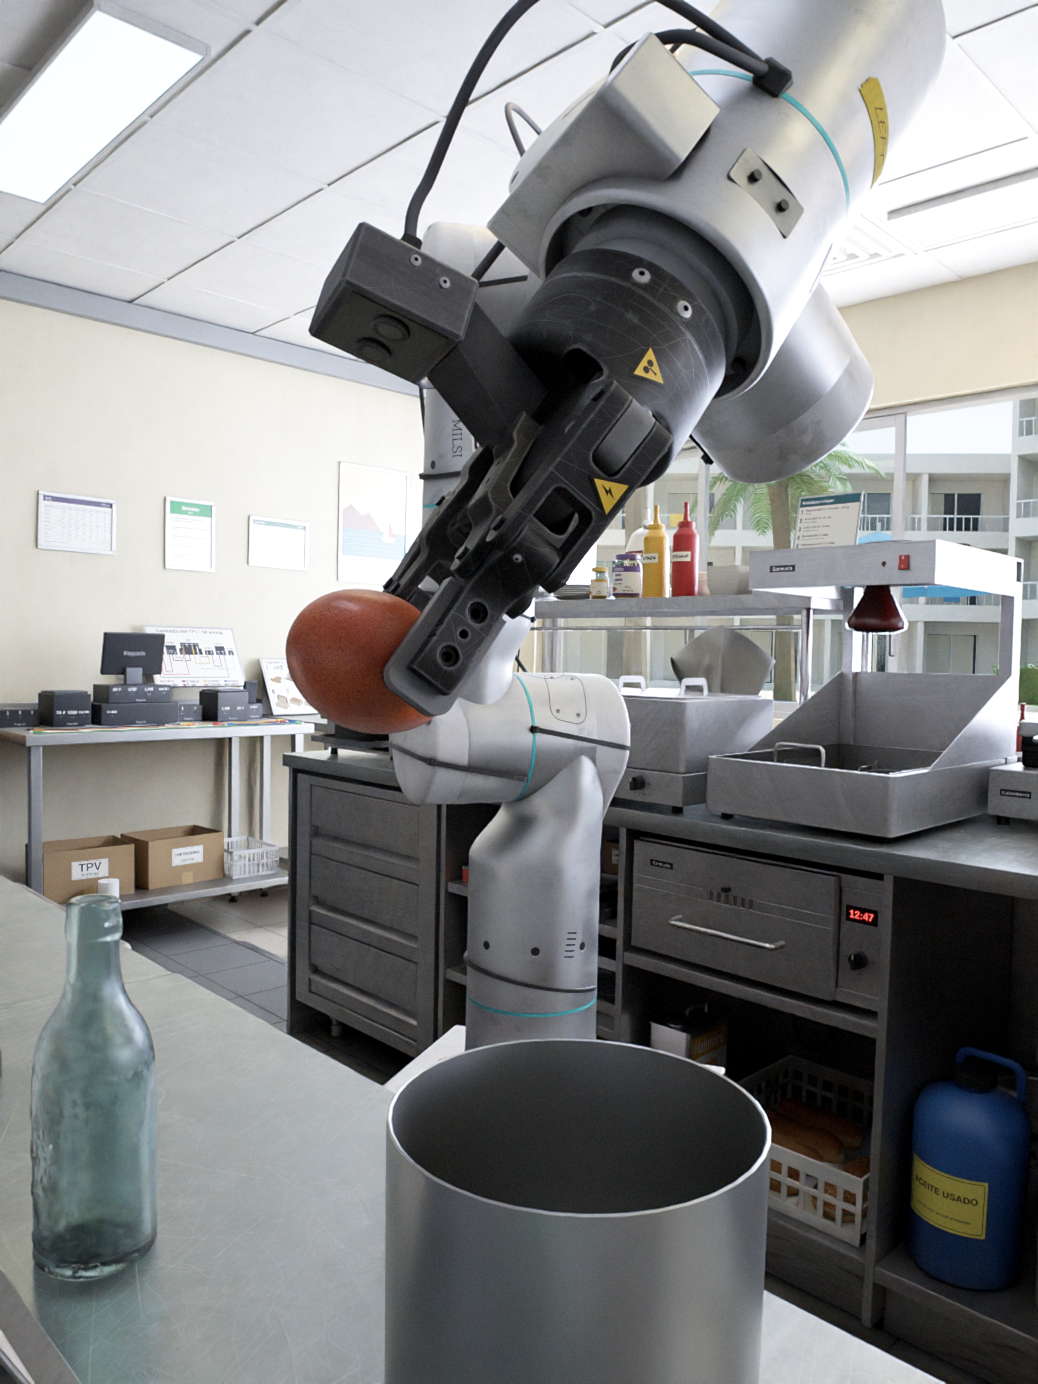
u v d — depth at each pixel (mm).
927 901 1805
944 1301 1635
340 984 2955
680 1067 403
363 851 2840
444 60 2506
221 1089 698
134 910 4502
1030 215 3229
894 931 1713
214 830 4318
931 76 404
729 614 2848
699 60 362
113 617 4384
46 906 1175
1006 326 3752
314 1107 675
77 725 3913
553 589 285
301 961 3075
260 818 4870
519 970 882
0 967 947
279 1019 3256
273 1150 614
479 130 2852
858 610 2052
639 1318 289
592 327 321
